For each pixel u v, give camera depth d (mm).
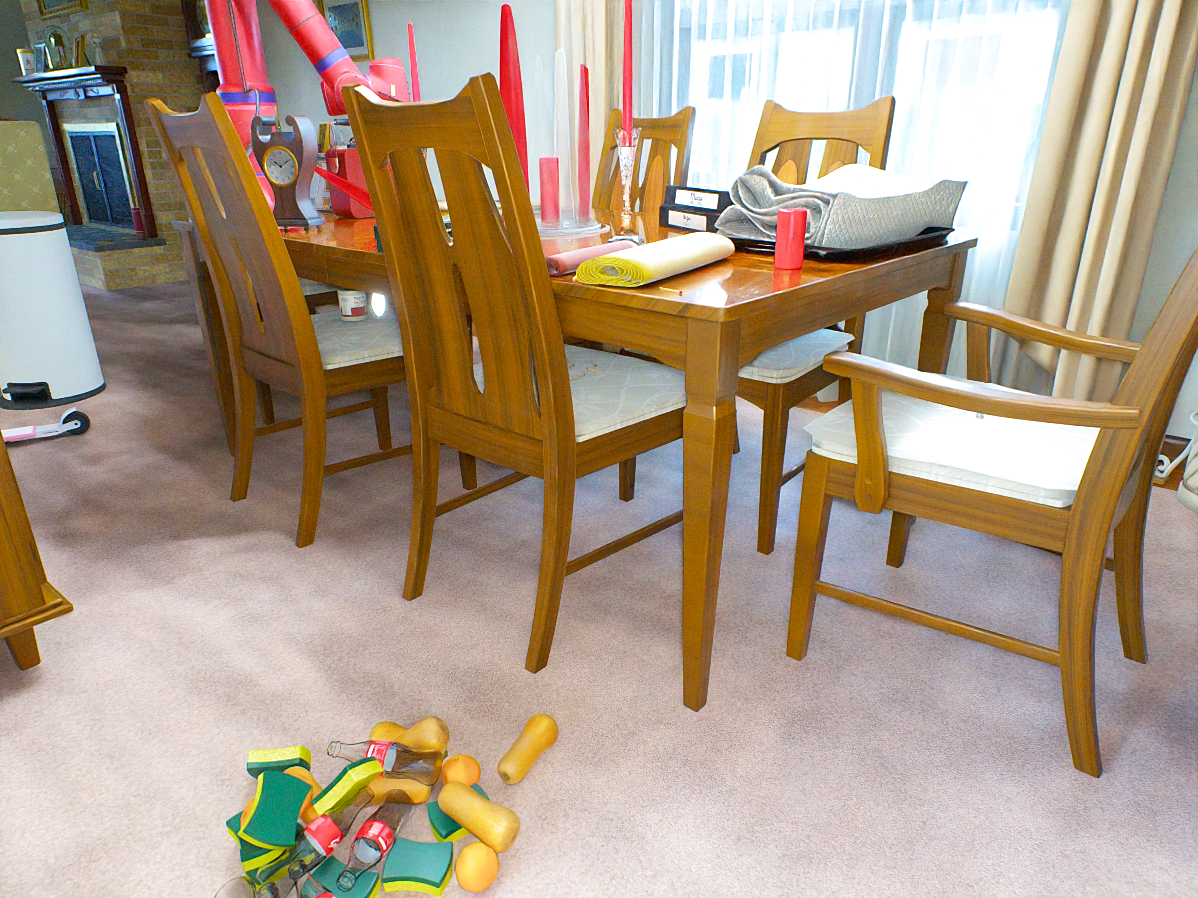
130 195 5607
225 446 2635
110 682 1499
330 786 1130
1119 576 1515
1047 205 2257
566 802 1223
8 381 3013
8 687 1487
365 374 1978
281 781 1084
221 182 1765
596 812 1205
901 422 1388
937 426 1366
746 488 2298
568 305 1328
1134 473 1293
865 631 1637
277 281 1778
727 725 1380
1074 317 2318
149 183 5408
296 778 1099
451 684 1487
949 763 1294
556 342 1338
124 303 4903
